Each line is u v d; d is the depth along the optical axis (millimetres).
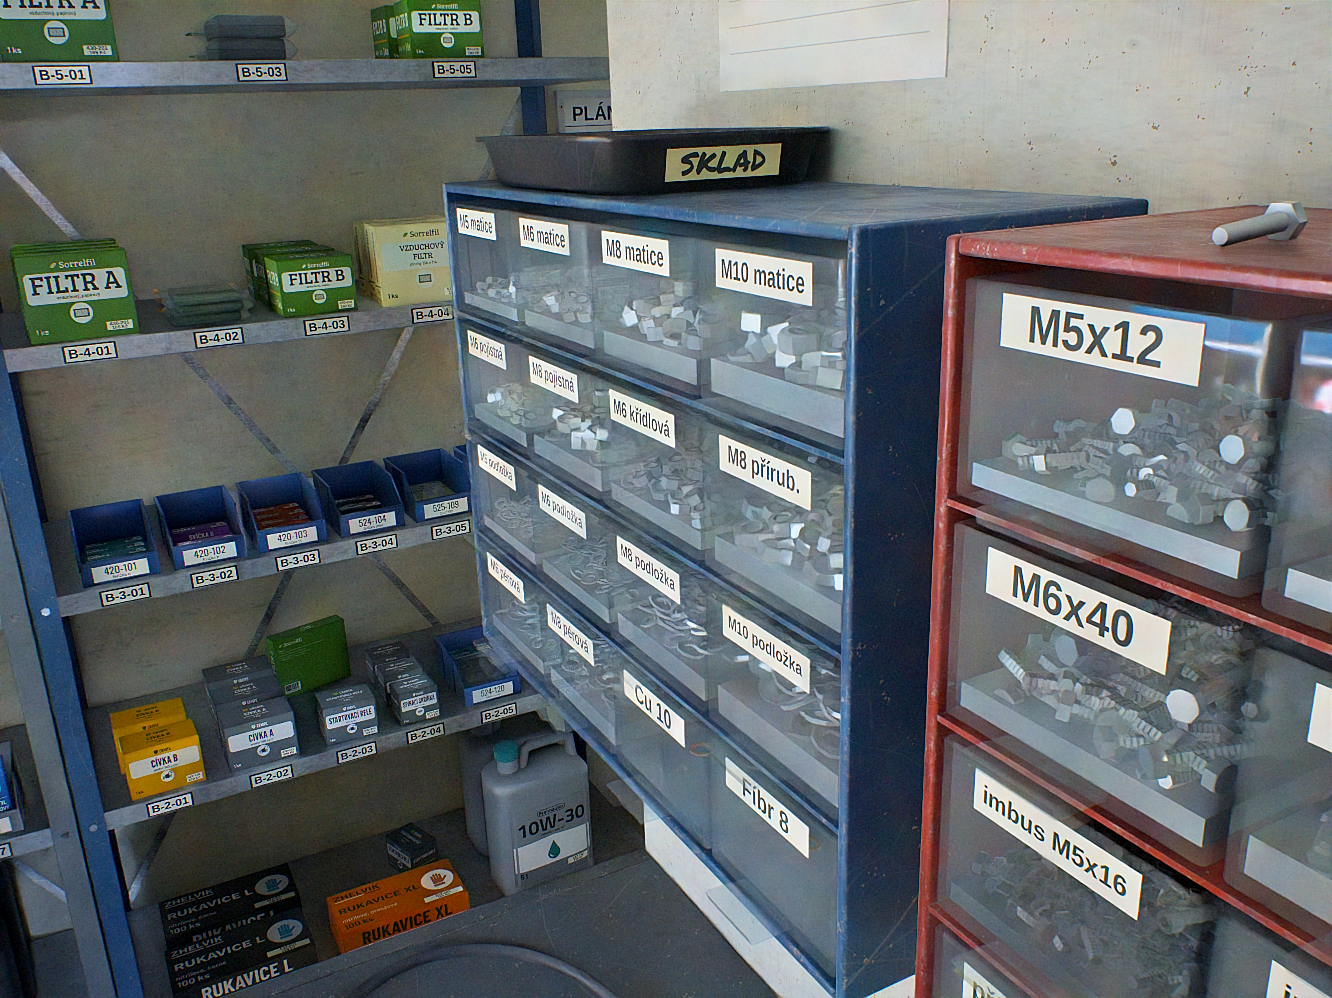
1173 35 449
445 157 2167
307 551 1818
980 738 399
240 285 2053
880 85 603
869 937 507
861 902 499
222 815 2295
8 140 1830
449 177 2181
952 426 382
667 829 1026
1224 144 439
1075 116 497
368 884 2182
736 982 908
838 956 506
